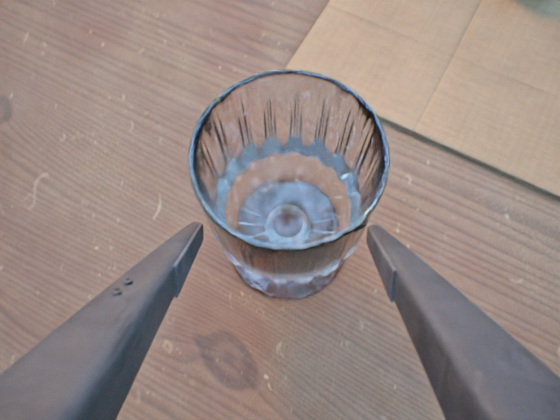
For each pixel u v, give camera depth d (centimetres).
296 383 25.1
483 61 31.7
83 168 30.1
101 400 8.5
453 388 8.9
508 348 9.4
